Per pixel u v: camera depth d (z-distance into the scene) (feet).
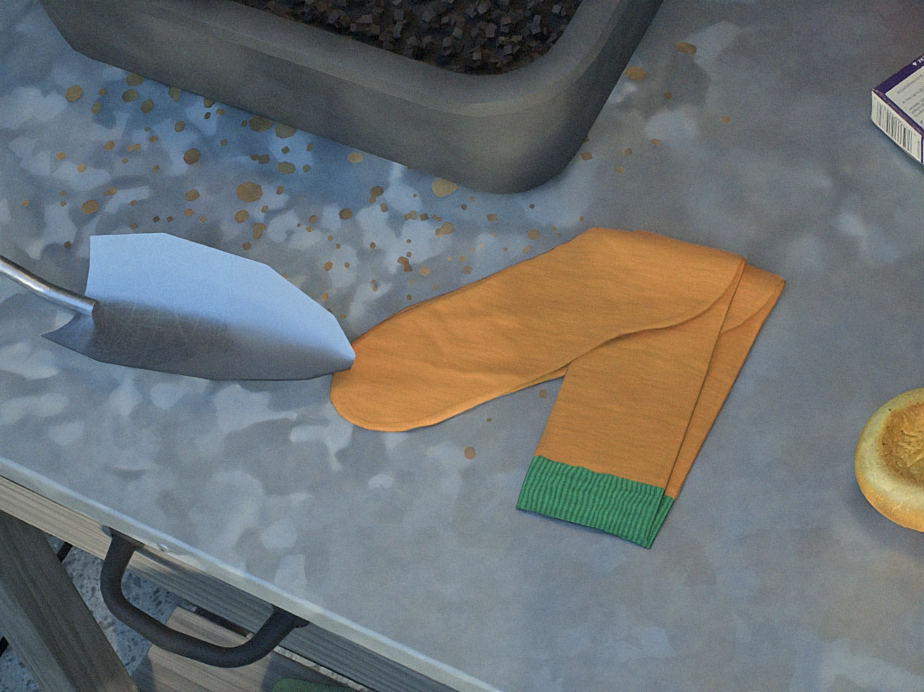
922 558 3.581
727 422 3.743
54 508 4.207
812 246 3.888
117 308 3.978
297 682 5.805
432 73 3.667
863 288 3.835
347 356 3.807
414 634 3.627
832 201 3.927
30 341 3.990
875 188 3.929
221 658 3.947
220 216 4.069
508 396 3.818
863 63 4.062
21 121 4.234
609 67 3.989
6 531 4.892
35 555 5.037
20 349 3.984
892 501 3.516
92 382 3.932
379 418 3.814
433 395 3.817
